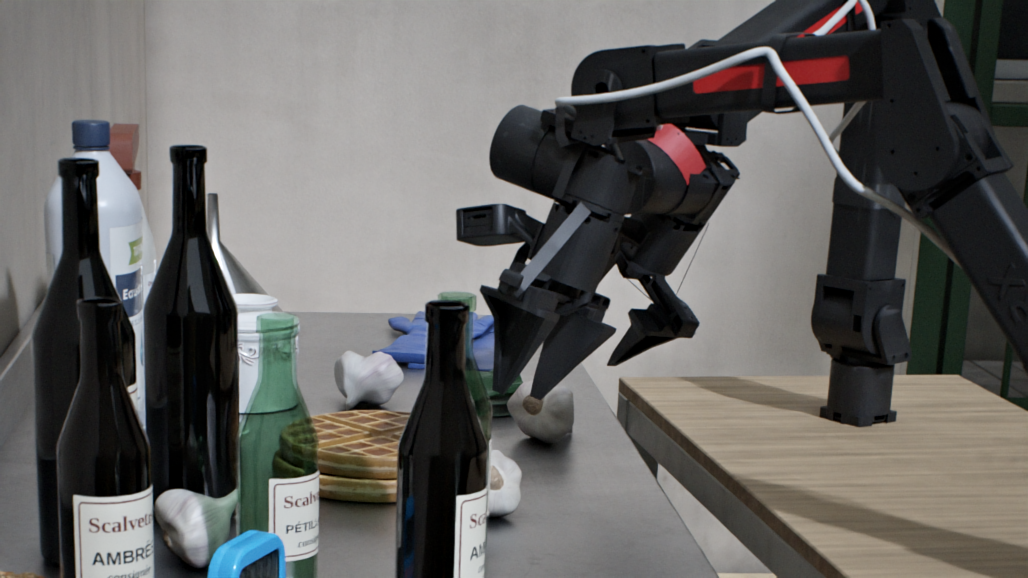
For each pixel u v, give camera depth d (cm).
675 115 146.9
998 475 173.3
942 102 134.3
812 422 190.8
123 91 312.0
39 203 215.4
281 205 364.1
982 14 362.8
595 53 148.4
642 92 145.5
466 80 359.4
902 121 135.6
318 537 153.9
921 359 382.2
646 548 153.7
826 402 199.5
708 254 372.8
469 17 356.0
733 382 207.5
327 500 164.2
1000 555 150.0
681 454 186.5
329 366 215.8
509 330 153.9
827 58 139.2
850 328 185.3
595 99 147.6
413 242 368.0
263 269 367.6
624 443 186.1
